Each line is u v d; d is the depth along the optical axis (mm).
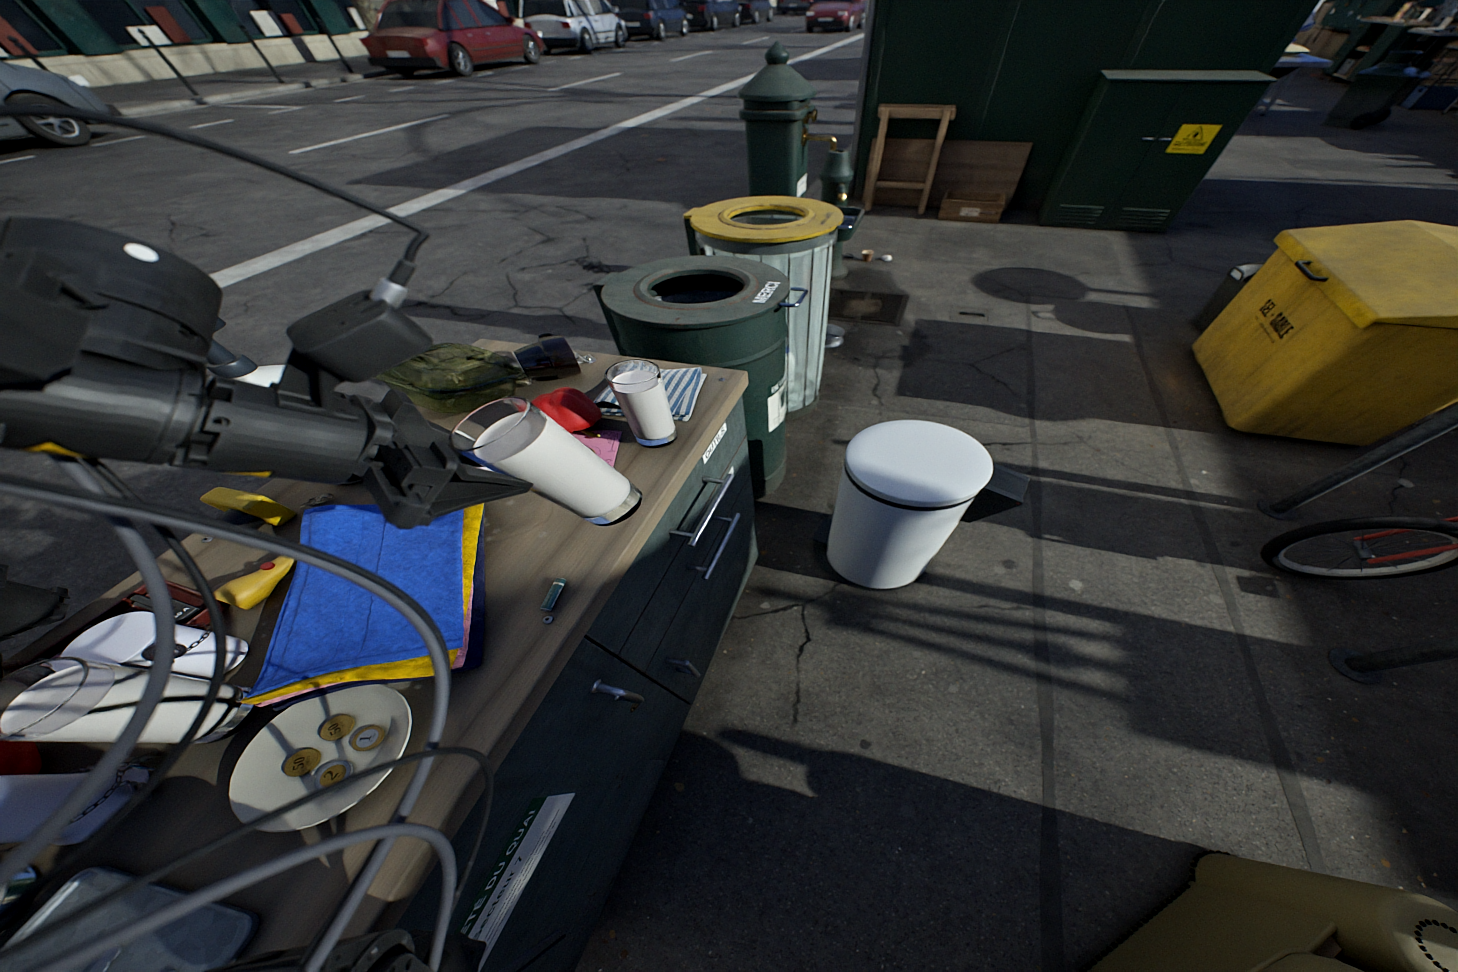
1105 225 3391
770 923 926
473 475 282
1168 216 3256
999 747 1130
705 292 1247
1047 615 1362
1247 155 4735
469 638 459
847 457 1043
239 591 477
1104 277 2880
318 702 417
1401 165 4397
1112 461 1789
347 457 246
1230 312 2049
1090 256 3100
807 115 1599
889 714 1186
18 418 170
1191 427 1914
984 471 1000
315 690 415
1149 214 3267
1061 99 3149
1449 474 1711
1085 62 2975
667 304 990
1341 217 3504
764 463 1465
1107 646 1296
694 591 883
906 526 1052
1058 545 1529
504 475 315
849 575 1405
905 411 2018
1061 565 1477
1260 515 1598
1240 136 5287
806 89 1518
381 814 369
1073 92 3106
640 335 1010
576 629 478
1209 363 2101
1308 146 4933
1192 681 1228
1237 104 2713
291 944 319
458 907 434
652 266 1138
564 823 610
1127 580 1436
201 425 209
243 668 451
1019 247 3225
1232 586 1415
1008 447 1852
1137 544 1526
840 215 1347
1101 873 968
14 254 171
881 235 3424
